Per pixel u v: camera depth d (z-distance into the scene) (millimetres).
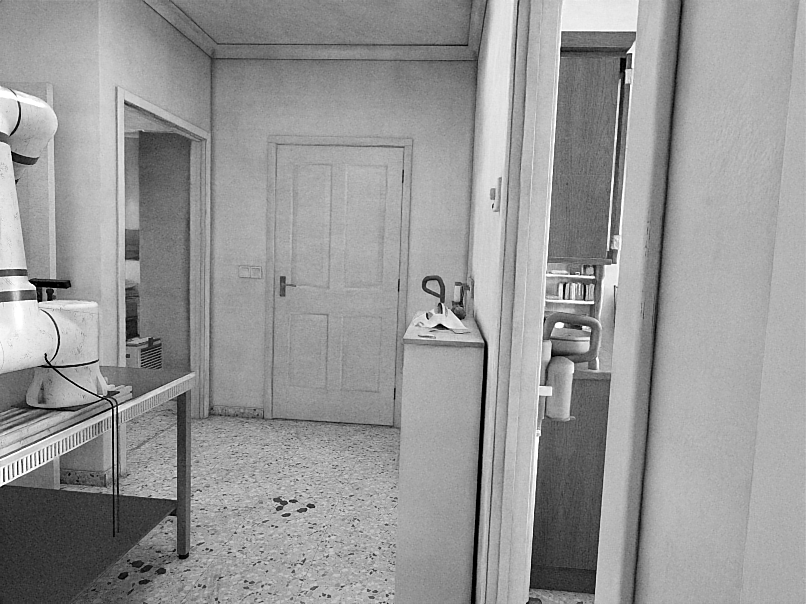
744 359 256
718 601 269
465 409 1716
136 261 6655
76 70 2516
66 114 2538
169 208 4065
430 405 1725
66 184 2567
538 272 1328
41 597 1500
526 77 1283
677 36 346
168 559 2078
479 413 1713
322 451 3252
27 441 1265
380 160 3616
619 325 399
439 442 1732
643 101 370
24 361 1308
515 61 1296
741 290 261
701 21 317
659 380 354
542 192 1311
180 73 3247
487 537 1402
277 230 3719
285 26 3254
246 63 3640
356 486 2787
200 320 3718
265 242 3731
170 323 4141
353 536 2298
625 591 378
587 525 1925
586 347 2030
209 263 3732
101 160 2551
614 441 398
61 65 2521
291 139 3641
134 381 1879
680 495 316
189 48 3343
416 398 1727
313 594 1901
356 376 3759
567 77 1804
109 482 2708
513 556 1394
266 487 2735
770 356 214
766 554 210
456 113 3545
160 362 4106
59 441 1316
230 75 3656
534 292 1333
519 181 1314
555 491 1925
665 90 349
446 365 1710
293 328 3774
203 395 3763
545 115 1296
